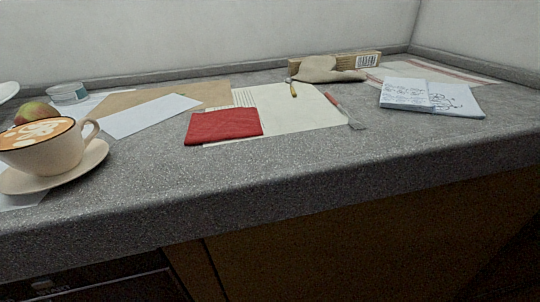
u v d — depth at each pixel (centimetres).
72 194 33.0
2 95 61.8
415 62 78.5
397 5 81.2
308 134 43.1
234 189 29.4
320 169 31.2
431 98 52.0
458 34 71.4
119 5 64.5
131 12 66.0
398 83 58.0
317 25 79.1
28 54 66.3
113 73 73.8
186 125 49.1
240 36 75.8
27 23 62.5
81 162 38.4
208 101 59.5
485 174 40.3
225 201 30.0
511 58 59.3
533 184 49.8
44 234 26.6
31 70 68.6
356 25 82.0
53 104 64.6
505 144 36.5
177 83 74.5
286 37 79.1
